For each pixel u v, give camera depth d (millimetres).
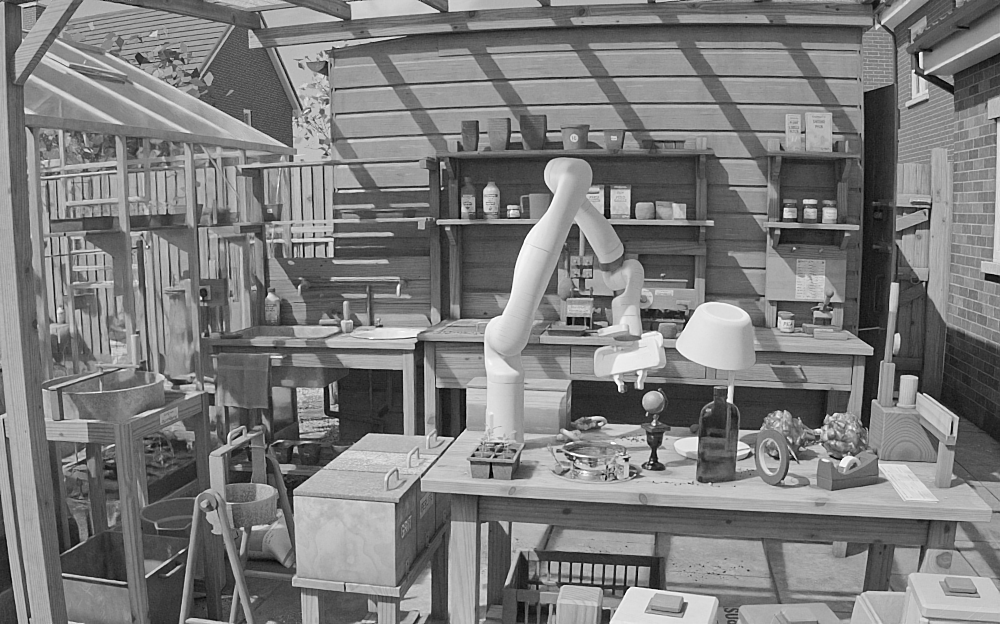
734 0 3667
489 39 4045
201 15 3784
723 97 3780
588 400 4265
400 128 4266
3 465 2722
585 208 2266
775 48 3662
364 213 4113
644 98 3891
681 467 2120
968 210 5709
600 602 834
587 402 4268
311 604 2298
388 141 4298
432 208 4224
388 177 4336
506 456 2100
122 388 3038
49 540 2538
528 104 4064
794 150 3593
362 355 3955
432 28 4069
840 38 3557
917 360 6411
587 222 2268
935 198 6097
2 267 2355
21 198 2341
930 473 1980
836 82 3607
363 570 2220
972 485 4289
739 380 3479
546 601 2248
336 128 4362
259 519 2567
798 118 3560
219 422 4235
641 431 2481
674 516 1999
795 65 3648
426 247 4353
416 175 4293
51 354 3256
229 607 3280
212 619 3162
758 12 3607
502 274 4267
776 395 3982
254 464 2747
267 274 4571
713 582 3326
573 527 4004
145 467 3920
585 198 2273
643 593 685
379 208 4383
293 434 5501
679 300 3736
